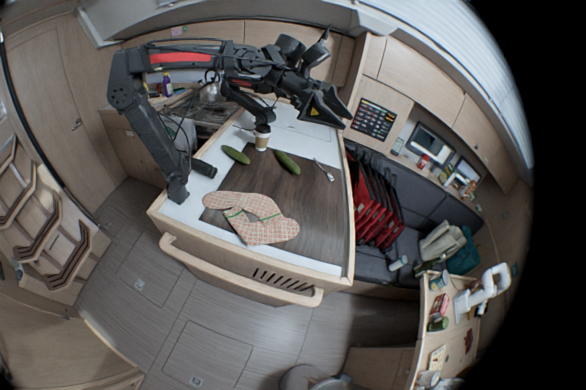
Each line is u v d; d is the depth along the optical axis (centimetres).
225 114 99.1
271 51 24.7
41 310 39.1
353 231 44.3
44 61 44.3
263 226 47.3
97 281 102.6
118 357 61.6
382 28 31.6
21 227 52.7
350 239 42.6
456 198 59.2
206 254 53.6
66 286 70.0
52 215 78.7
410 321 70.3
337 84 83.2
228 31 81.7
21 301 26.6
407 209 88.5
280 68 27.4
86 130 113.7
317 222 48.5
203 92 104.3
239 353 80.3
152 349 75.7
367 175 60.1
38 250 59.1
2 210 40.3
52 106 71.1
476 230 46.8
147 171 157.6
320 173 63.3
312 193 56.2
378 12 25.7
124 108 27.8
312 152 73.1
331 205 52.9
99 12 50.2
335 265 39.6
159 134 34.7
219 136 77.6
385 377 26.0
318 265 40.0
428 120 70.9
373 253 82.6
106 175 154.0
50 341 25.3
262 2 51.5
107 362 47.8
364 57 50.4
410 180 75.5
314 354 75.4
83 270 96.9
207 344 84.0
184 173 44.0
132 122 30.4
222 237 45.6
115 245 127.9
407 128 87.5
